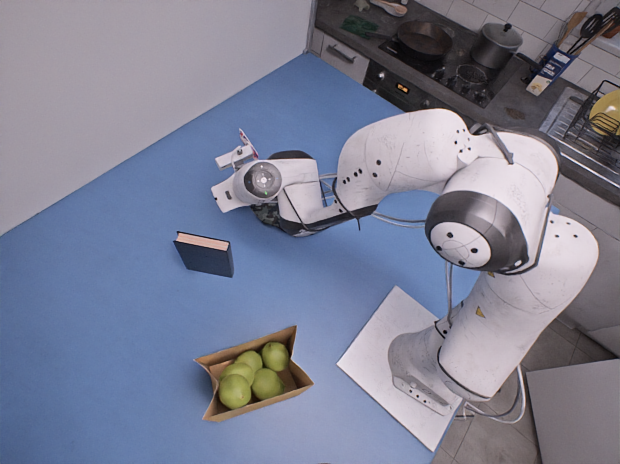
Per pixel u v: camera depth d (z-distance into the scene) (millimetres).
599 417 1337
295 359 880
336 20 1672
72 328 855
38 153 887
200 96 1213
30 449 727
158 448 753
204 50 1096
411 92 1606
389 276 1031
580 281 386
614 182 1319
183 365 843
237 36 1168
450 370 552
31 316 858
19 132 819
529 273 397
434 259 1079
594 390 1376
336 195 545
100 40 829
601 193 1325
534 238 376
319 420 817
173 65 1040
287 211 677
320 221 615
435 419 836
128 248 978
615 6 1469
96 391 794
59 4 719
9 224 952
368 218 1128
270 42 1322
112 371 818
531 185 360
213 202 1089
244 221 1067
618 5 1461
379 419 833
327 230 1086
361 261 1045
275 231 1062
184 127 1234
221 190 729
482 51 1574
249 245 1028
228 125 1264
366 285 1007
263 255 1017
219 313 916
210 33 1072
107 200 1048
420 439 811
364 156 460
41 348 825
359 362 883
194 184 1115
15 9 668
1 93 739
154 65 989
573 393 1467
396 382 860
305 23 1417
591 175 1330
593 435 1347
